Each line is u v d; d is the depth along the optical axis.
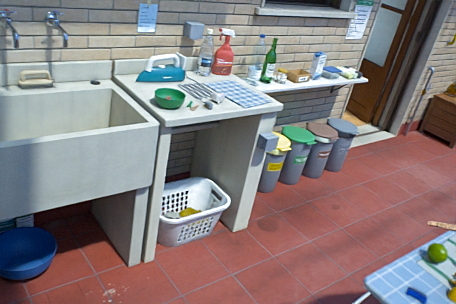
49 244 2.292
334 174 3.698
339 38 3.340
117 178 1.940
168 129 2.018
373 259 2.792
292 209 3.120
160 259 2.442
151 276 2.320
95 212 2.619
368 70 4.825
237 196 2.662
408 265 1.391
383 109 4.768
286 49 3.045
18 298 2.048
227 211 2.772
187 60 2.545
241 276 2.442
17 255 2.269
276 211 3.061
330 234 2.941
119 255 2.411
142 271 2.339
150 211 2.222
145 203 2.179
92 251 2.400
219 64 2.590
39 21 1.981
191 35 2.418
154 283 2.281
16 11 1.900
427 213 3.418
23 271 2.043
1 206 1.664
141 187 2.054
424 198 3.621
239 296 2.311
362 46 3.572
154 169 2.111
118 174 1.932
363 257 2.791
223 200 2.683
